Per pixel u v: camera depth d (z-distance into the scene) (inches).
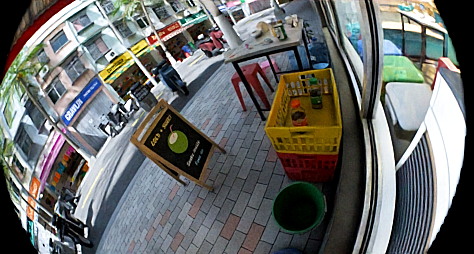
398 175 10.35
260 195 37.76
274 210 25.22
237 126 64.72
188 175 41.88
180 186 54.99
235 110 74.45
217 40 174.30
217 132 68.82
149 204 54.90
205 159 49.01
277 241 26.00
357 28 33.05
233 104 79.57
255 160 47.50
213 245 31.57
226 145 59.63
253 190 40.02
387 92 16.55
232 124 67.52
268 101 62.46
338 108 18.54
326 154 21.93
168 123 42.76
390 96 15.34
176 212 45.82
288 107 34.89
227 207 39.54
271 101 65.26
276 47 32.12
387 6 25.44
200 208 43.22
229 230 33.60
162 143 39.26
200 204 44.45
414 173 6.09
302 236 24.06
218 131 68.99
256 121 60.89
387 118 17.97
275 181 38.66
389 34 32.01
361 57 31.96
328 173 26.48
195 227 38.30
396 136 13.54
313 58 61.31
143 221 48.32
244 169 47.05
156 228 43.17
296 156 26.23
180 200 49.42
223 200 41.99
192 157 45.43
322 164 24.97
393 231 5.84
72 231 36.49
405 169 8.59
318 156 23.32
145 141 35.48
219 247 30.48
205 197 45.80
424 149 4.96
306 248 21.30
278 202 27.19
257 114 63.75
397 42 30.86
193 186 51.87
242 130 61.27
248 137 56.70
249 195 39.37
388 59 18.63
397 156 15.07
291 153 26.16
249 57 39.65
